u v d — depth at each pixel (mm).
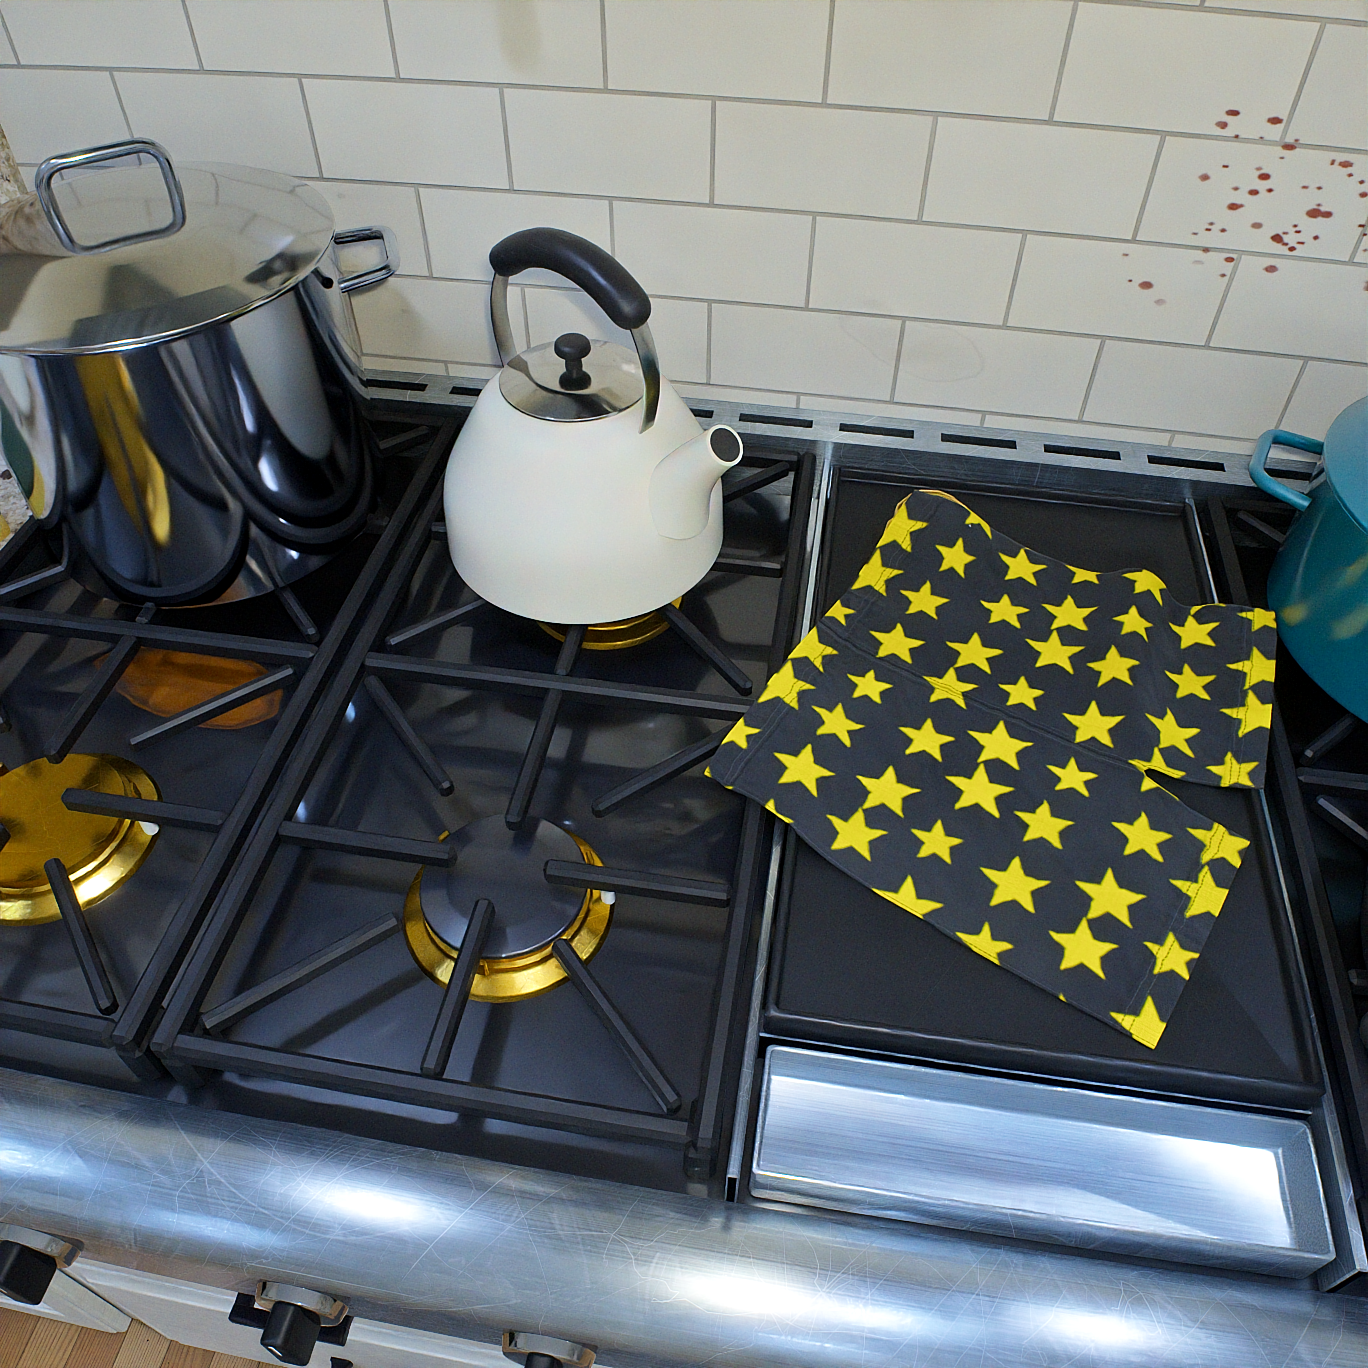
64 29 768
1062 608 762
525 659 786
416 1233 498
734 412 900
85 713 686
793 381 888
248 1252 501
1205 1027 554
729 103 739
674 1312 481
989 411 878
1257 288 770
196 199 666
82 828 657
